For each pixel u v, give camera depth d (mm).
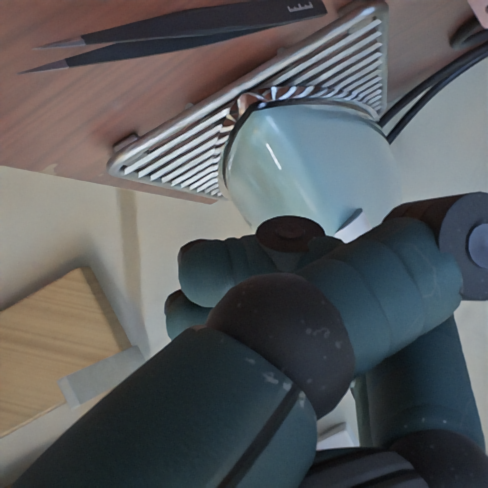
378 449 94
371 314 94
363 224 370
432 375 105
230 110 335
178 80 307
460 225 101
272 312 90
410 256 98
